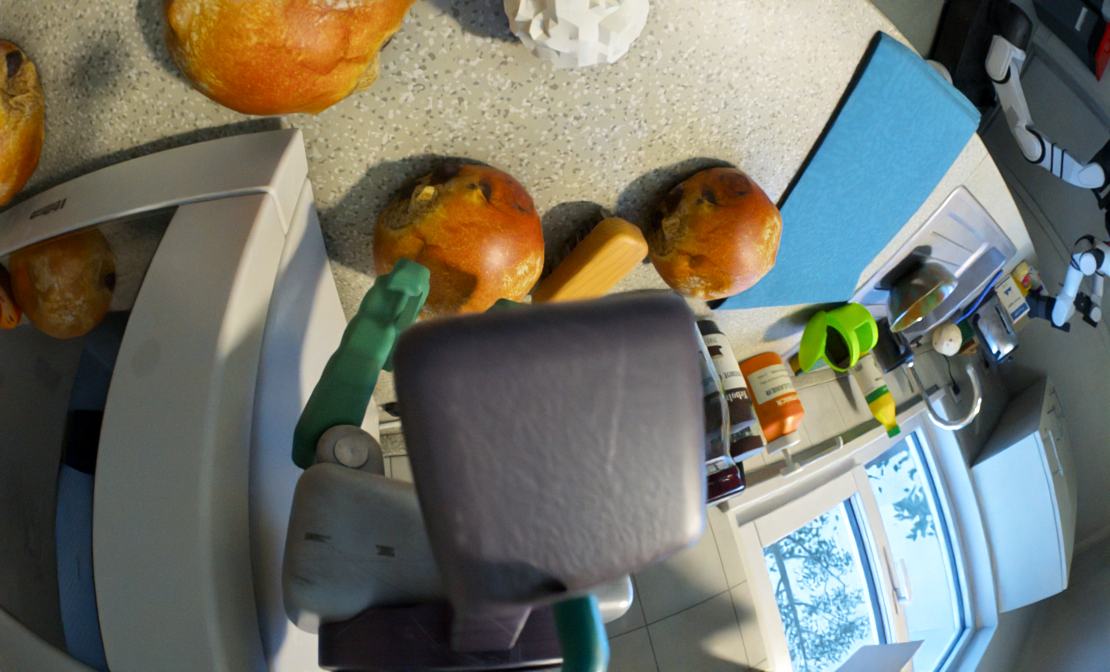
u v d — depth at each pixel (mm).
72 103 63
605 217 242
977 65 738
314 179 176
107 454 52
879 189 272
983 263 677
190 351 76
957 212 339
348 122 157
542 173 216
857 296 478
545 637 59
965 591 643
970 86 822
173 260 87
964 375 1093
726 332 467
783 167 244
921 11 726
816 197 270
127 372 65
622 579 90
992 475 704
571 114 186
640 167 226
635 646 420
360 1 83
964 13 583
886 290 503
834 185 260
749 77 178
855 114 198
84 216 80
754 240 223
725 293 254
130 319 72
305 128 151
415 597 62
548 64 159
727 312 420
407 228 180
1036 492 514
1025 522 526
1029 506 528
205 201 103
